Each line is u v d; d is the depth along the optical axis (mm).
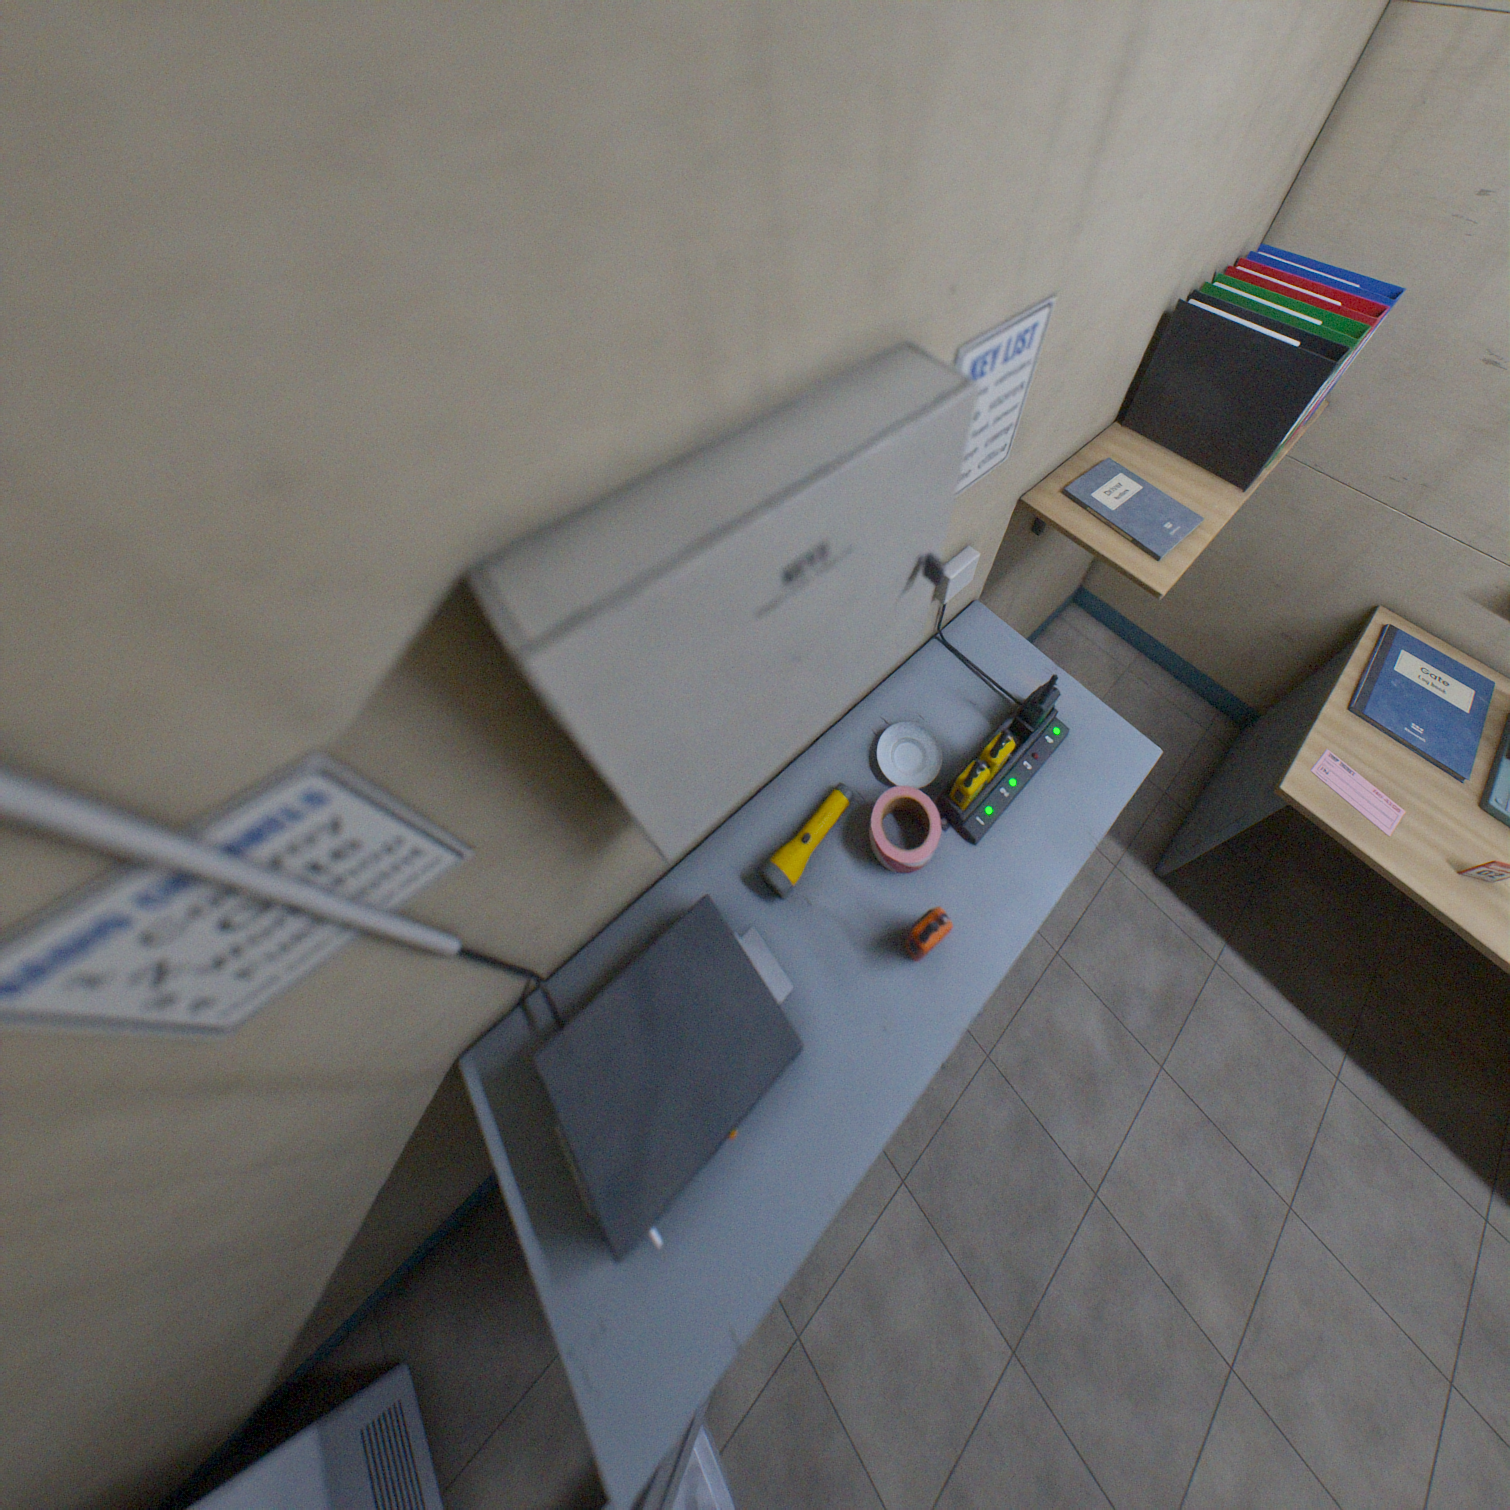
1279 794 1247
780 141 400
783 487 474
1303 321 1087
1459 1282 1270
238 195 245
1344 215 1251
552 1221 734
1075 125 622
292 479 314
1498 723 1342
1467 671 1410
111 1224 537
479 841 598
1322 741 1305
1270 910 1719
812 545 524
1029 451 1081
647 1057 760
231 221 248
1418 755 1289
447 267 309
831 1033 857
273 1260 794
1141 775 1113
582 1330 680
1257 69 851
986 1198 1334
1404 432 1350
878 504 568
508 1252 1267
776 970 902
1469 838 1179
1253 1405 1162
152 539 288
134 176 224
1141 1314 1232
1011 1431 1136
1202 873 1779
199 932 425
